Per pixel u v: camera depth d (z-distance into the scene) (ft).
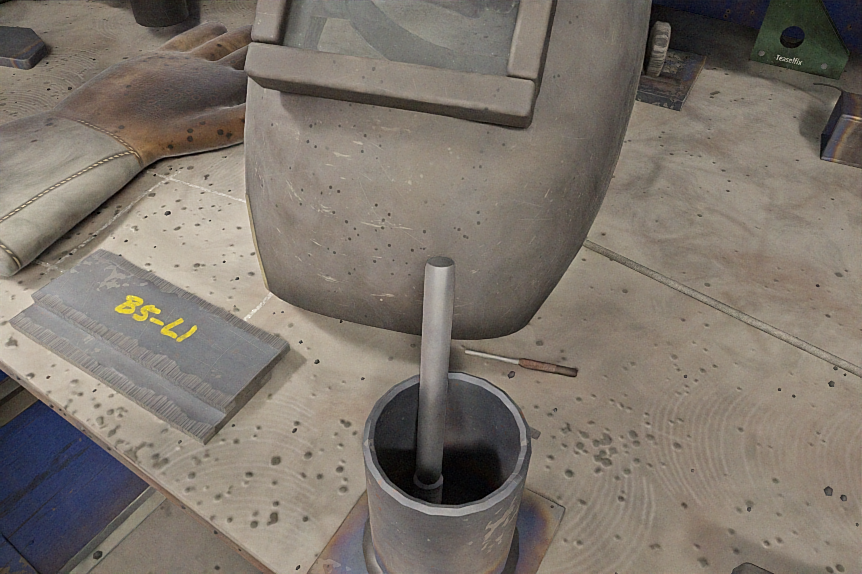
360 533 0.964
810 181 1.643
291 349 1.230
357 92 0.969
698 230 1.499
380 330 1.267
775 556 0.967
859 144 1.649
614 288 1.360
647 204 1.565
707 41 2.208
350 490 1.030
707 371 1.210
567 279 1.377
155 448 1.077
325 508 1.008
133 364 1.174
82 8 2.312
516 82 0.922
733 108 1.894
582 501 1.023
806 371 1.214
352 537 0.959
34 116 1.621
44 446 3.345
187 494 1.020
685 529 0.994
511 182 1.030
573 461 1.073
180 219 1.495
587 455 1.081
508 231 1.058
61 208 1.382
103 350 1.195
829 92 1.971
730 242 1.471
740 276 1.393
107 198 1.493
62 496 3.588
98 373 1.158
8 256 1.288
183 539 4.035
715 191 1.606
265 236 1.170
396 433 0.873
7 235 1.306
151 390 1.134
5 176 1.424
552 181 1.062
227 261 1.398
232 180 1.605
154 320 1.220
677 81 1.918
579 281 1.373
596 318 1.299
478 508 0.712
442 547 0.761
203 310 1.243
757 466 1.072
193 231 1.466
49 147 1.502
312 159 1.062
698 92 1.957
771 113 1.877
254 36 0.991
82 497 3.719
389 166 1.030
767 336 1.273
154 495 4.220
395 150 1.023
